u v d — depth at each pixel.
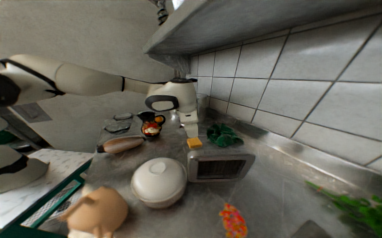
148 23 0.672
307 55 0.299
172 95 0.353
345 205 0.252
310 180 0.310
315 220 0.228
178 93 0.347
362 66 0.237
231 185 0.303
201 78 0.722
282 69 0.353
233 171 0.290
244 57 0.443
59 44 0.574
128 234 0.216
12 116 1.775
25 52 0.544
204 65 0.657
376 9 0.207
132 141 0.434
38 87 0.295
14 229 0.369
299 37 0.301
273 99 0.403
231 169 0.286
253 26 0.283
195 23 0.255
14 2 0.464
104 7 0.569
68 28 0.558
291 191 0.284
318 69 0.290
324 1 0.185
